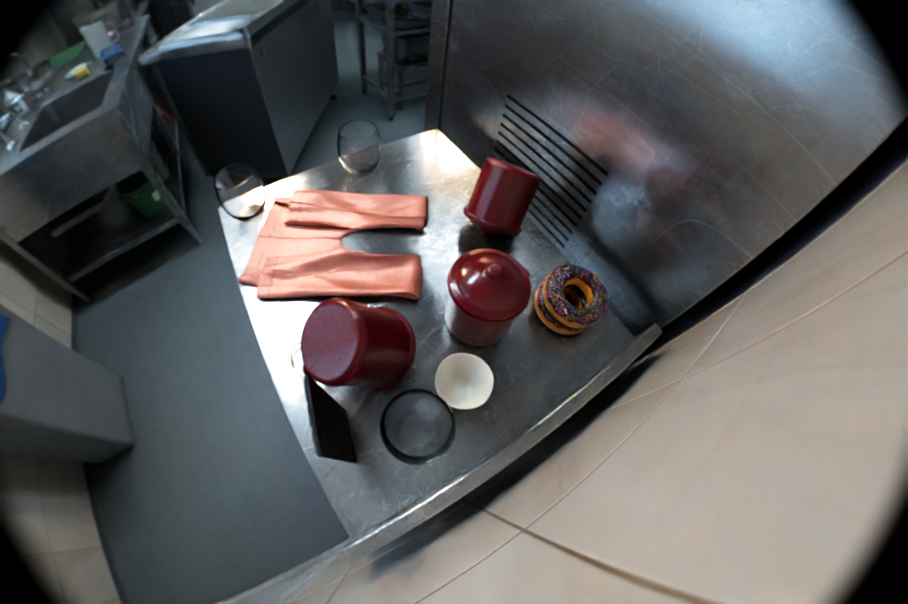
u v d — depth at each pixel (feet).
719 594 0.193
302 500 3.436
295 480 3.542
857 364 0.276
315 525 3.312
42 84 2.867
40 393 2.089
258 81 3.821
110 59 3.391
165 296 4.501
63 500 2.337
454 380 1.506
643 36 1.056
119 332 4.086
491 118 2.156
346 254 1.712
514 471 1.510
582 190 1.807
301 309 1.605
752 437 0.375
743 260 1.153
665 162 1.289
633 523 0.423
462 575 0.633
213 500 3.245
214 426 3.699
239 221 1.846
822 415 0.275
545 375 1.562
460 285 1.331
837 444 0.220
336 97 7.607
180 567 2.744
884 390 0.204
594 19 1.184
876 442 0.173
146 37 4.613
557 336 1.672
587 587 0.343
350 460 1.155
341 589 1.020
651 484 0.498
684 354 1.197
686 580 0.240
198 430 3.634
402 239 1.880
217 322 4.412
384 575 0.955
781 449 0.298
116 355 3.904
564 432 1.619
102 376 3.277
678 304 1.560
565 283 1.595
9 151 2.260
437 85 2.500
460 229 1.958
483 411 1.451
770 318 0.707
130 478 3.132
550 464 1.177
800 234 1.116
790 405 0.353
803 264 0.789
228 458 3.535
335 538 3.269
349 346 1.100
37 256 3.076
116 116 2.737
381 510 1.202
